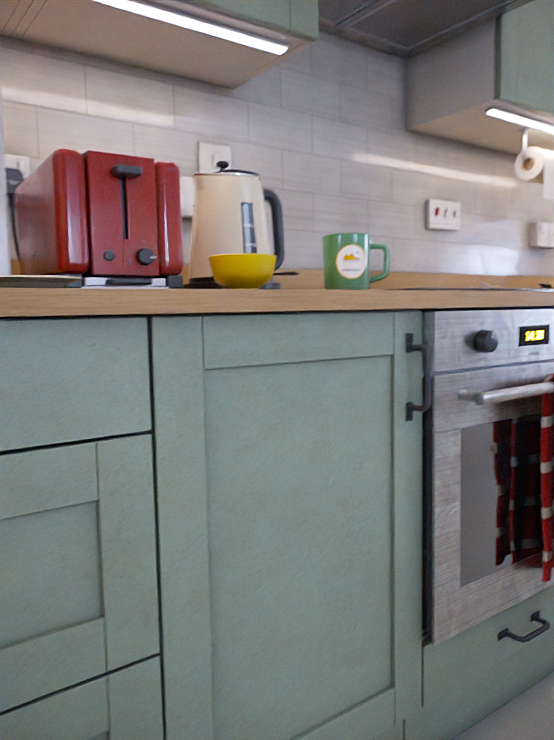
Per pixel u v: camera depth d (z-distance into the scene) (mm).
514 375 1166
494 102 1587
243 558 854
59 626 706
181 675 798
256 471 859
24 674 679
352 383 959
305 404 905
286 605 905
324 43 1609
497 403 1139
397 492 1025
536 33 1641
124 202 846
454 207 1930
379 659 1033
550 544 1200
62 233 796
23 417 662
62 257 798
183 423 778
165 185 866
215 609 832
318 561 938
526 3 1476
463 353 1070
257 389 852
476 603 1136
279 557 892
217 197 1057
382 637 1034
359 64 1686
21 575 678
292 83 1555
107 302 690
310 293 863
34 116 1194
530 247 2227
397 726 1128
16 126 1176
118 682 746
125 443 734
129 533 743
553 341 1241
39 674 689
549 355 1235
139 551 753
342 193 1676
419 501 1060
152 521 761
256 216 1077
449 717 1221
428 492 1073
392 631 1046
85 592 722
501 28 1540
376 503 1006
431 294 1017
